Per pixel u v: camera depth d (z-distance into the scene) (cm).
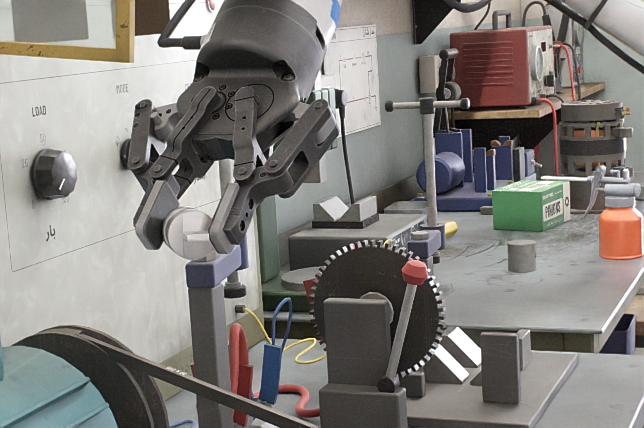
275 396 128.5
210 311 107.1
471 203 258.2
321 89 179.6
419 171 263.4
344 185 246.4
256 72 77.3
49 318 125.4
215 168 159.0
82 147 130.8
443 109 279.1
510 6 373.6
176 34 149.5
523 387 141.0
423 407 136.0
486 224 242.7
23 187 121.3
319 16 79.4
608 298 177.0
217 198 159.6
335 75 240.2
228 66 77.8
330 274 136.9
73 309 129.4
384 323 130.9
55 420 91.6
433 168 156.5
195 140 75.8
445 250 219.2
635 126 379.2
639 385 143.1
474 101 301.6
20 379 93.0
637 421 133.5
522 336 147.7
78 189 130.1
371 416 130.0
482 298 181.6
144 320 142.8
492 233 232.8
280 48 76.3
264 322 180.3
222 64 77.8
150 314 144.0
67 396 94.4
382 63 266.9
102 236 134.5
